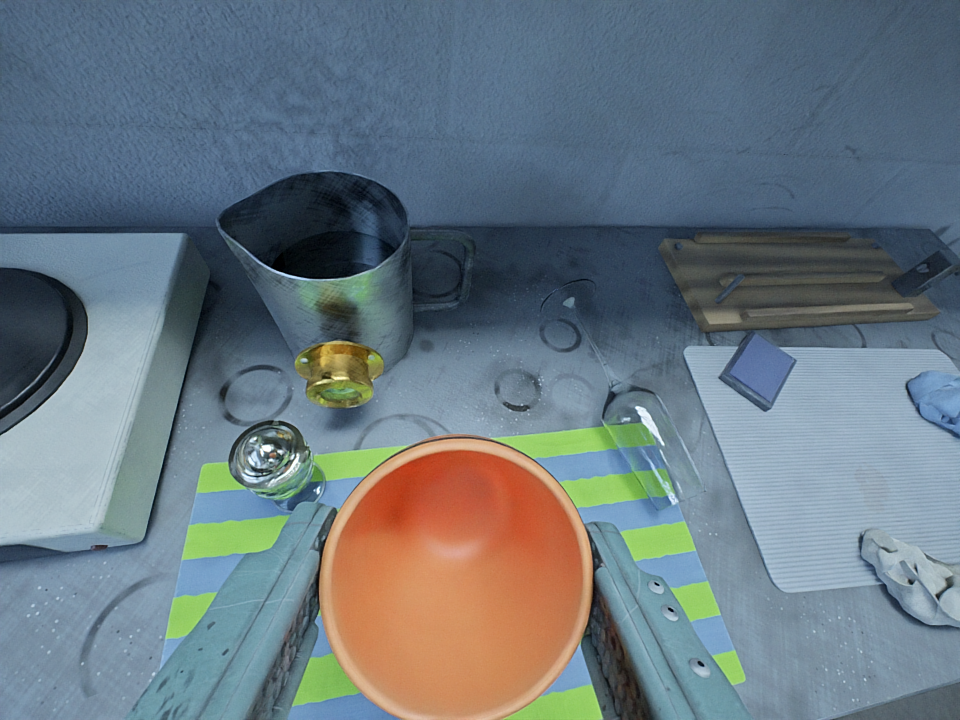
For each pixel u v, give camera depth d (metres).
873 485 0.455
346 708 0.300
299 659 0.097
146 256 0.407
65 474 0.295
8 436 0.304
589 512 0.401
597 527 0.124
